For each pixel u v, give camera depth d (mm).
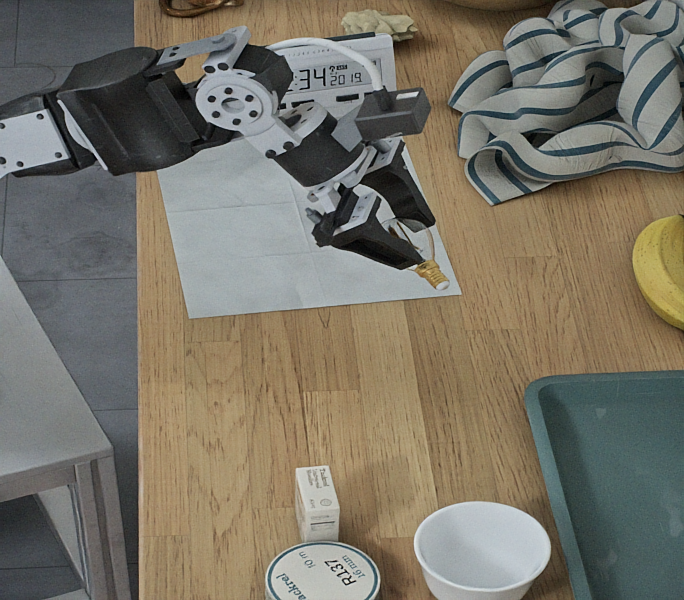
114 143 1395
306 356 1496
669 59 1670
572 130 1642
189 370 1482
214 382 1472
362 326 1524
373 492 1389
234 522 1365
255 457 1413
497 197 1647
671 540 1356
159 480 1394
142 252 1587
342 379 1477
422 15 1863
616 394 1451
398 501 1383
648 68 1659
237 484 1392
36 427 1975
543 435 1397
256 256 1585
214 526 1362
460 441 1429
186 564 1335
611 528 1363
